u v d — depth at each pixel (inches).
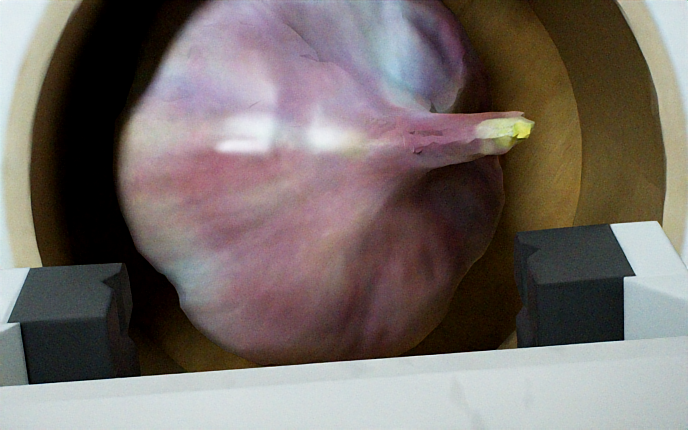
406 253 8.17
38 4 7.37
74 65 8.46
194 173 7.89
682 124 7.55
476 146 7.17
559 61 9.62
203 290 8.22
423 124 7.50
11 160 7.42
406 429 4.07
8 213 7.44
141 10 9.47
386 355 8.63
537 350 4.51
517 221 9.69
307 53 7.95
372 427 4.09
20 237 7.44
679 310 5.57
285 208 7.86
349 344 8.39
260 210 7.87
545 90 9.63
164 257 8.25
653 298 5.68
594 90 8.94
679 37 7.51
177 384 4.44
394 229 8.07
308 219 7.88
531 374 4.30
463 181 8.21
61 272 6.29
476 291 9.71
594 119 9.12
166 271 8.38
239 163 7.83
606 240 6.18
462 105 8.28
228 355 9.66
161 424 4.19
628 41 7.73
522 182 9.67
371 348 8.48
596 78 8.80
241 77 7.92
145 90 8.24
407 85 7.99
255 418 4.19
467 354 4.53
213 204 7.89
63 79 8.20
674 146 7.56
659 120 7.57
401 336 8.45
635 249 6.06
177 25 8.20
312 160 7.85
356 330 8.29
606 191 8.88
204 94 7.97
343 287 8.04
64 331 5.86
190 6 8.21
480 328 9.73
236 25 8.01
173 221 8.04
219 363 9.67
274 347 8.28
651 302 5.70
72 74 8.51
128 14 9.46
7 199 7.43
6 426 4.25
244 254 7.99
